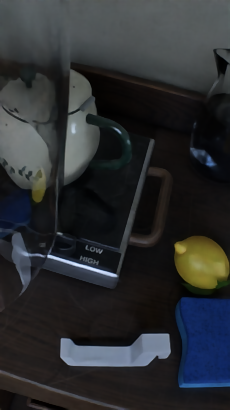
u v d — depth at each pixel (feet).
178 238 1.628
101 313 1.353
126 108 2.092
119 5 1.786
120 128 1.318
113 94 2.044
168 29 1.824
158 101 2.008
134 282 1.458
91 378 1.185
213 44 1.821
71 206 1.469
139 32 1.875
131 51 1.969
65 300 1.367
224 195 1.840
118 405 1.134
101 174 1.604
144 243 1.441
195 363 1.178
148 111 2.071
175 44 1.877
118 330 1.317
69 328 1.296
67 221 1.420
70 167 1.397
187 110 2.003
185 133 2.120
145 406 1.141
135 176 1.624
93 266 1.318
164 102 2.003
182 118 2.049
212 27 1.754
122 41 1.937
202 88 2.029
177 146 2.033
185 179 1.874
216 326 1.278
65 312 1.335
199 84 2.016
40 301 1.348
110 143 1.742
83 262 1.323
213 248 1.361
